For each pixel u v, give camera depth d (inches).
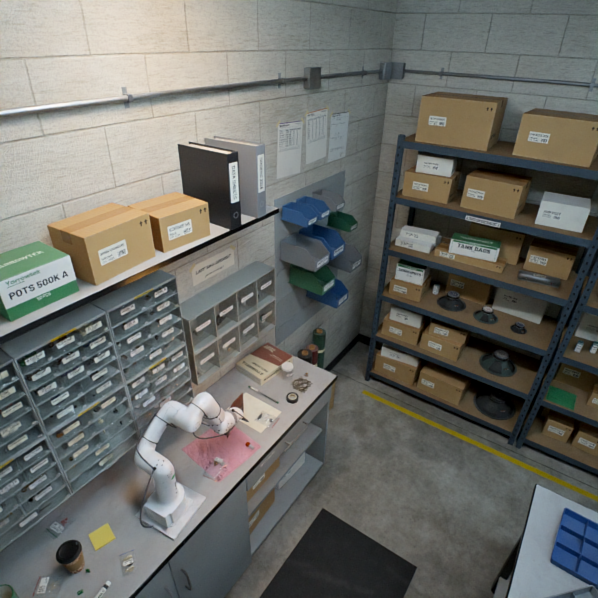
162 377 69.66
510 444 120.74
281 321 107.70
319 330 119.05
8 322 43.66
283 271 100.10
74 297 48.05
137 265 54.92
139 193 61.77
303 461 109.89
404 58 110.05
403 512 103.16
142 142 59.46
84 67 49.72
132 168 59.49
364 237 135.03
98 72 51.26
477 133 93.75
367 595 87.08
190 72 62.20
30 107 45.53
